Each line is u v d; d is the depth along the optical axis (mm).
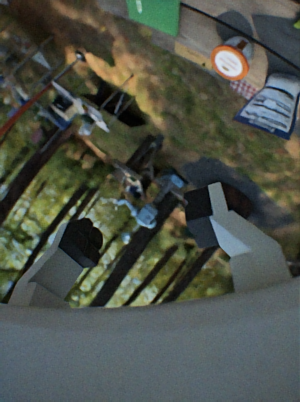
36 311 51
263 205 3132
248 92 997
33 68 4678
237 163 2613
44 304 68
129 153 5870
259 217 3655
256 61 500
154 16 550
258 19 395
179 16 517
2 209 6541
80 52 2581
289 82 443
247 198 3267
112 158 8361
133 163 3535
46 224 20337
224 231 63
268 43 433
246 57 455
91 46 2315
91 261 89
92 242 96
